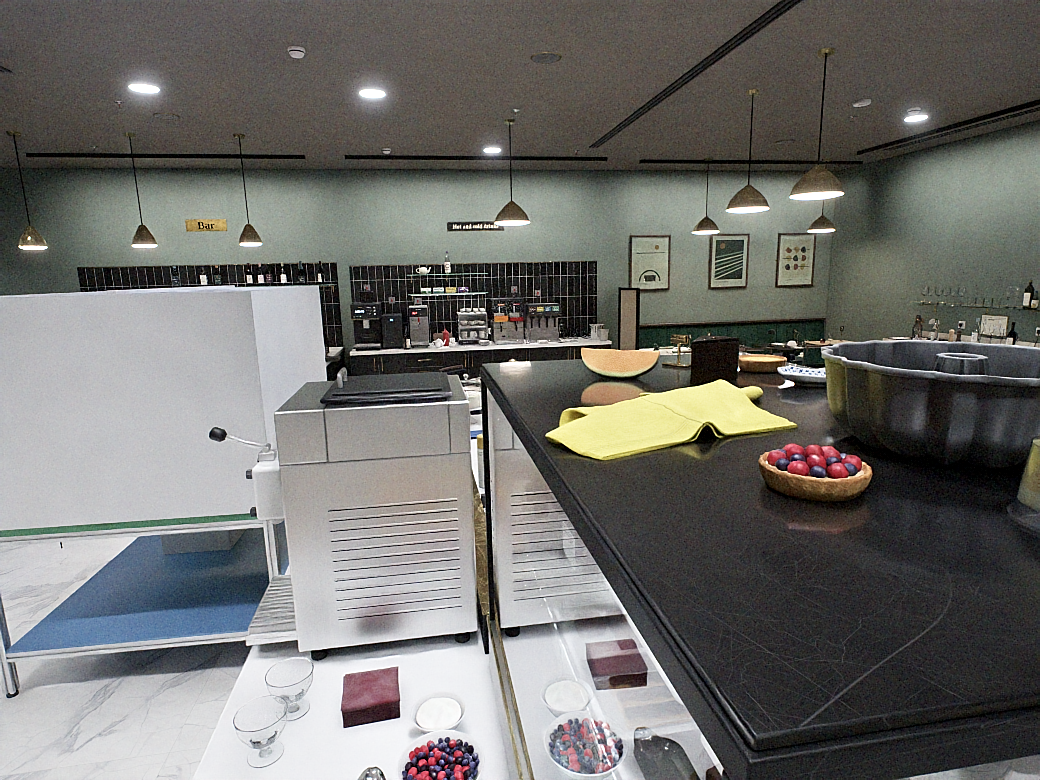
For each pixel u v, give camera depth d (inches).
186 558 138.28
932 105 213.71
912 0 128.48
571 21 135.01
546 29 139.10
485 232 327.56
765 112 217.79
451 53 152.66
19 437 97.73
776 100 202.55
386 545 56.31
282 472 53.56
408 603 57.90
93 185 292.76
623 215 338.26
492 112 208.98
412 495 55.93
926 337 293.31
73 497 100.62
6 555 162.89
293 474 53.75
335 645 57.47
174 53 148.22
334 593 56.48
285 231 310.88
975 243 269.15
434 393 56.31
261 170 303.68
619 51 154.08
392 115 209.74
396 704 50.12
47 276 296.86
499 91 185.25
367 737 48.40
